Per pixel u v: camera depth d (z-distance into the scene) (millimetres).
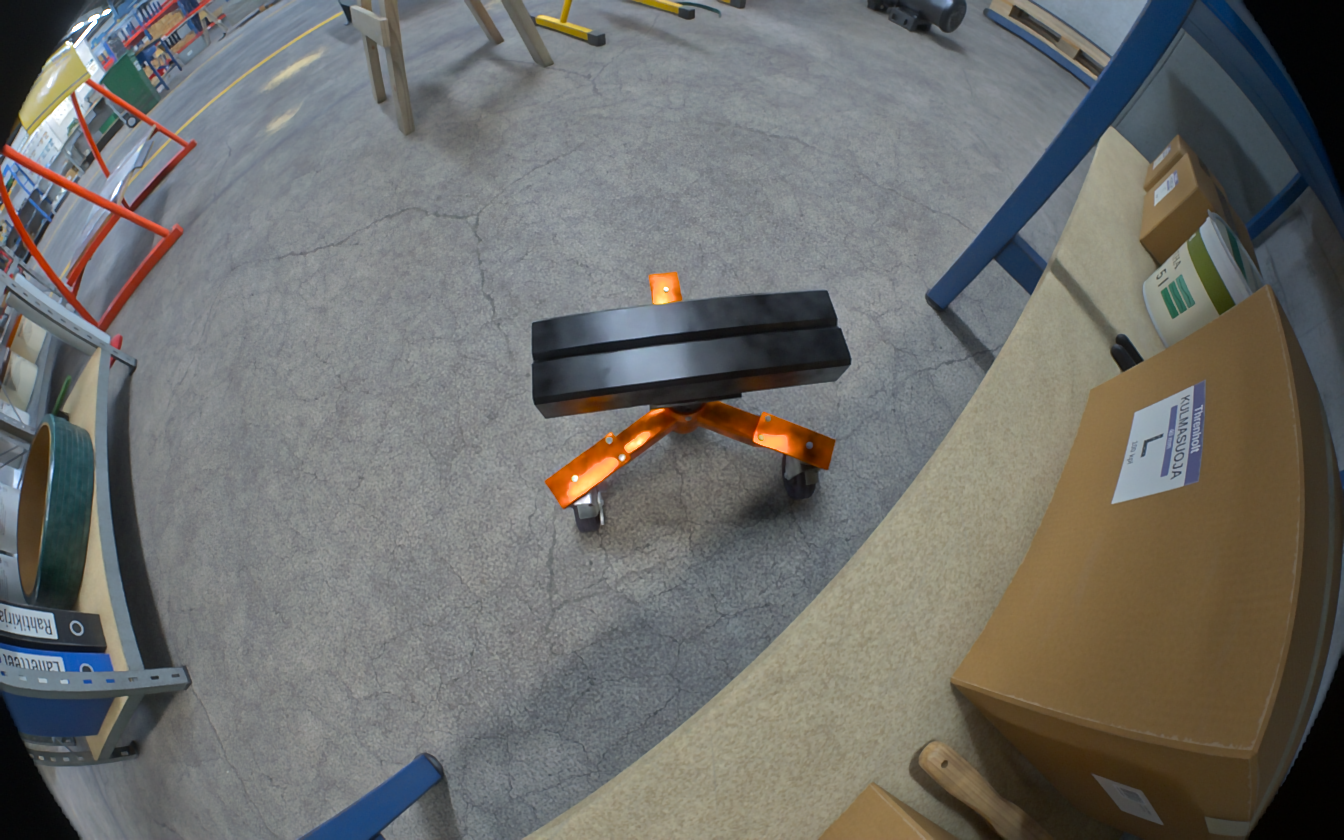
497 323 636
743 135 807
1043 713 163
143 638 410
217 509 519
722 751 255
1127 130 678
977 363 622
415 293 660
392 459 560
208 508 519
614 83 891
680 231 700
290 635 461
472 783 411
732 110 845
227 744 374
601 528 534
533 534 529
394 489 545
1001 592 289
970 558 300
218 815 309
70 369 643
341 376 606
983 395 351
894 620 286
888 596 292
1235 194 432
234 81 1375
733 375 345
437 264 681
